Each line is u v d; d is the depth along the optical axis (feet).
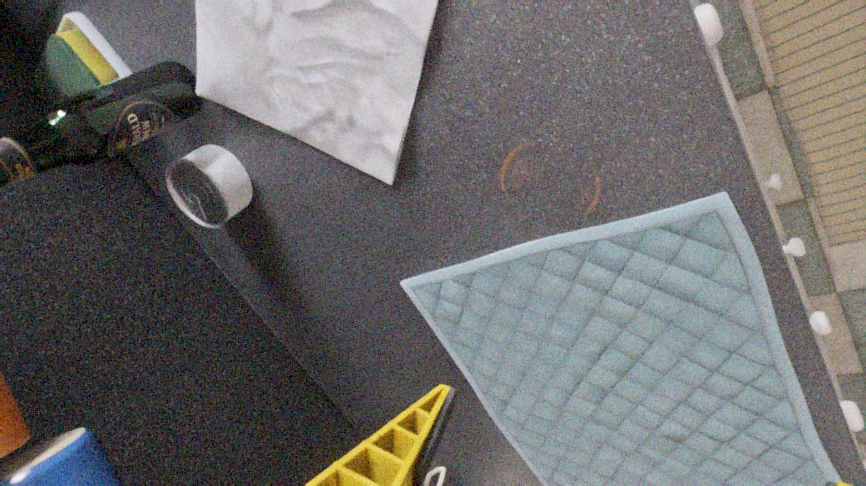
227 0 1.405
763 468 1.600
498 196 1.441
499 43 1.194
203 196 1.773
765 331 1.318
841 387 4.669
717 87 1.060
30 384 1.624
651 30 1.050
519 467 2.199
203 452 1.985
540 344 1.695
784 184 3.874
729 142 1.112
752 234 1.207
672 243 1.285
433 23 1.230
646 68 1.095
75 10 1.703
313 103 1.491
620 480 1.940
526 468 2.181
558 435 1.932
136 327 1.920
